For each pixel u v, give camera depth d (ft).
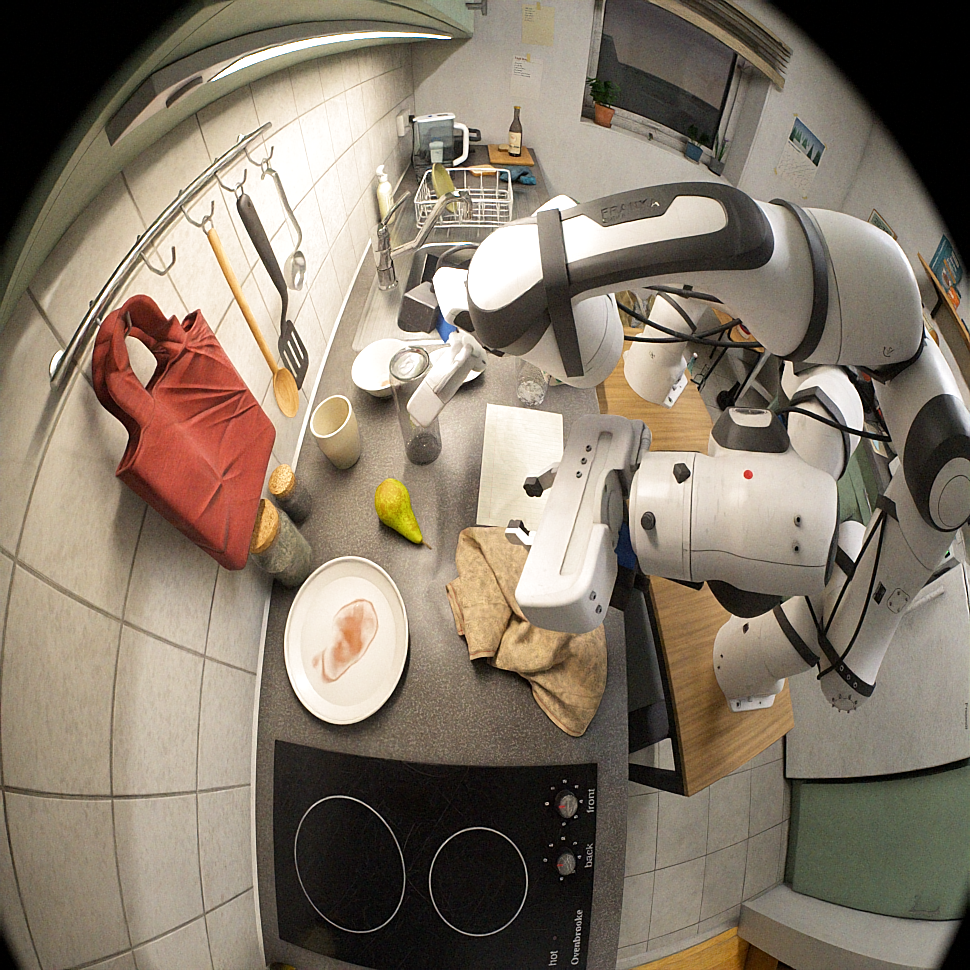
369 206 2.452
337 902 1.329
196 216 0.678
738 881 3.677
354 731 1.571
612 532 1.008
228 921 1.033
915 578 0.487
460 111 3.140
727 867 3.768
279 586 1.749
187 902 0.807
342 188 1.843
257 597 1.626
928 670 1.308
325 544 1.811
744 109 1.776
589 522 0.967
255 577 1.603
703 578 0.782
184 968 0.641
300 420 1.970
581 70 2.280
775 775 4.089
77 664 0.502
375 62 1.471
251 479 1.231
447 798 1.483
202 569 1.174
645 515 0.771
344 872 1.373
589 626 0.940
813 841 3.016
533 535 1.094
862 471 2.595
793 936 2.193
